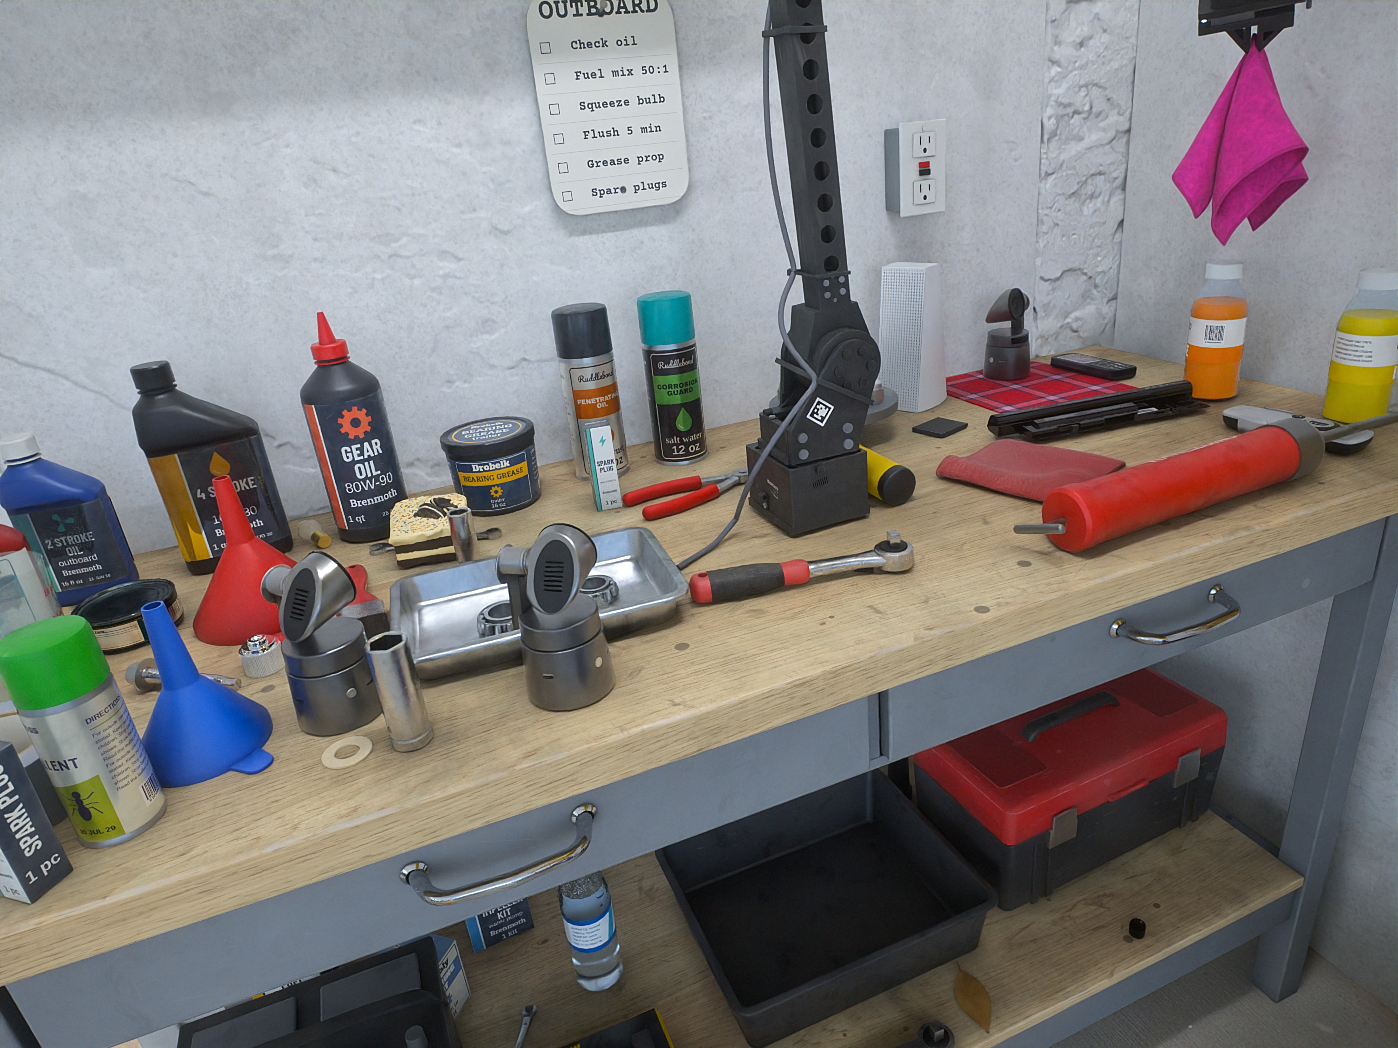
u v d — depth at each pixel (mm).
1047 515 793
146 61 856
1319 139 1071
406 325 1028
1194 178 1006
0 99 824
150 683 720
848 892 1232
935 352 1178
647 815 710
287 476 1034
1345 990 1285
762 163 1123
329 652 619
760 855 1296
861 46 1121
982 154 1238
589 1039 1003
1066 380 1253
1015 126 1243
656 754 623
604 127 1023
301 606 609
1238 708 1383
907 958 1072
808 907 1215
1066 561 770
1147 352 1387
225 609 779
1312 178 1090
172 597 812
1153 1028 1264
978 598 727
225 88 887
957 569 776
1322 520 826
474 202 1012
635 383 1158
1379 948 1247
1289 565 924
